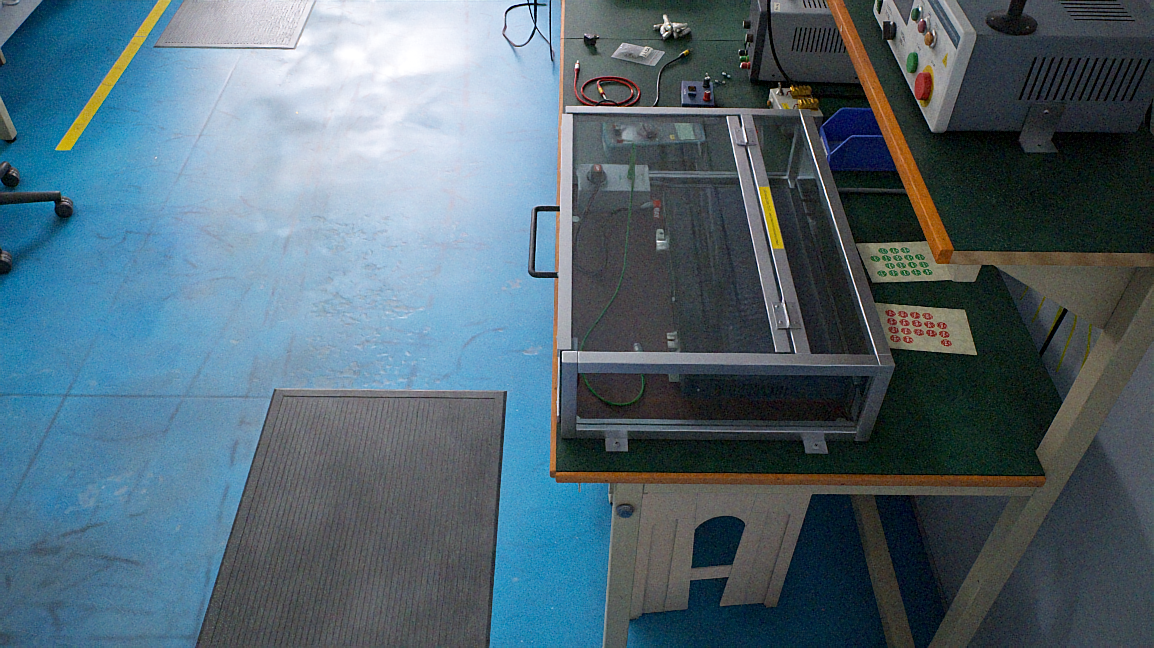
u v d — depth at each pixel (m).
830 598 1.922
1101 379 1.152
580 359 1.205
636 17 2.206
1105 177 1.105
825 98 1.960
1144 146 1.153
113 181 2.900
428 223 2.776
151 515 2.039
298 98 3.260
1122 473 1.306
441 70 3.410
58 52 3.462
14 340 2.408
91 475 2.112
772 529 1.719
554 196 2.880
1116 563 1.318
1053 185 1.092
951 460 1.289
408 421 2.233
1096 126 1.145
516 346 2.420
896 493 1.311
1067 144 1.153
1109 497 1.336
